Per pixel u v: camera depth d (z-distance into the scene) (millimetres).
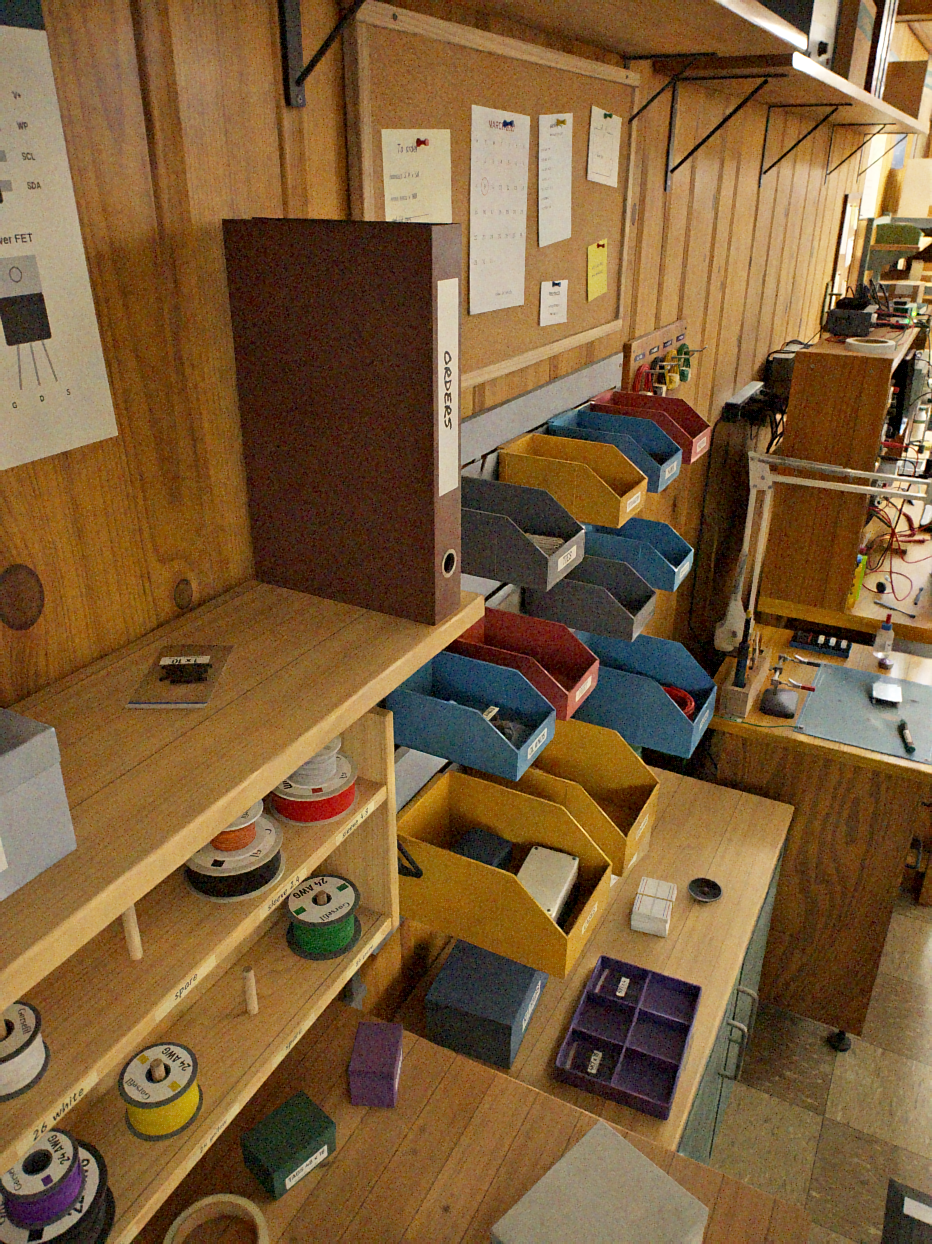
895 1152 1817
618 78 1305
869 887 1833
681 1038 1275
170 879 785
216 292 734
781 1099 1920
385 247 650
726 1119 1879
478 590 1252
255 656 705
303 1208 905
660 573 1480
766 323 2625
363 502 743
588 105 1250
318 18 773
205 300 725
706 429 1461
